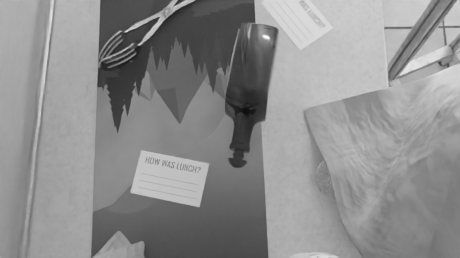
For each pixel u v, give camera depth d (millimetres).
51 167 847
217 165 827
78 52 900
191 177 823
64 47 905
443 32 1907
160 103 862
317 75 860
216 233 798
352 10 888
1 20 738
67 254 807
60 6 928
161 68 879
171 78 873
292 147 830
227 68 871
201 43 886
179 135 844
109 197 824
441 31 1907
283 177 817
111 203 821
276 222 799
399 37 1911
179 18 902
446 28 1909
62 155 851
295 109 846
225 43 883
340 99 846
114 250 793
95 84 882
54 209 828
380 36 871
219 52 880
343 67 861
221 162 828
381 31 874
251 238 792
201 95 861
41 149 857
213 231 799
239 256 786
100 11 916
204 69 873
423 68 1873
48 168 847
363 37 873
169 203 815
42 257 808
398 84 1719
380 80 850
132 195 823
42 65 825
